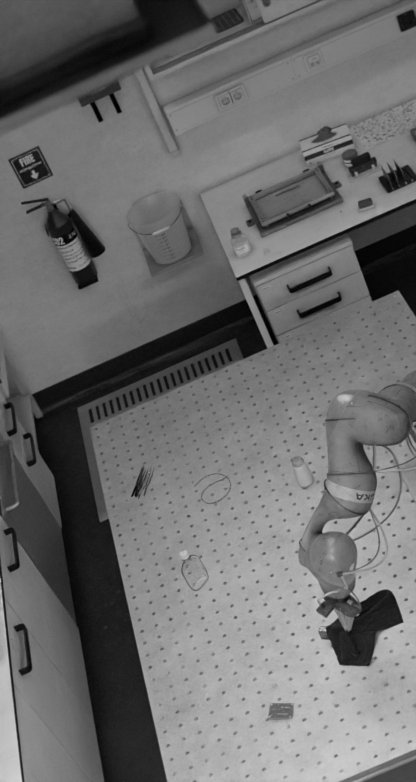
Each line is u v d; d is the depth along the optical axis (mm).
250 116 5510
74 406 6132
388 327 4533
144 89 5290
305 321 5359
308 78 5456
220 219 5449
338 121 5611
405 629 3511
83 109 5332
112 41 1114
